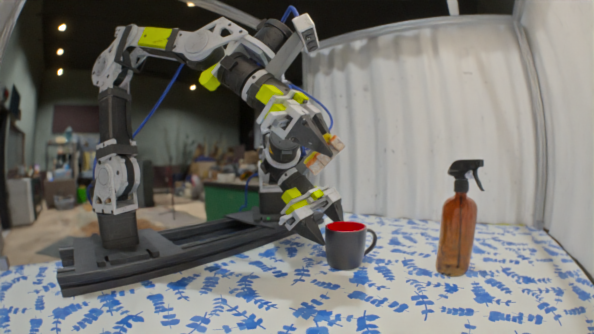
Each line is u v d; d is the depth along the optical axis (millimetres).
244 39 340
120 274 325
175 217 4155
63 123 5188
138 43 337
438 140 759
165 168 8824
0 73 1014
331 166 1053
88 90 5871
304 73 1050
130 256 334
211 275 420
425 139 793
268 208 726
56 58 4022
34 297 177
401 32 792
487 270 343
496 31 542
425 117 786
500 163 613
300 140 316
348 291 364
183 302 313
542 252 327
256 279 416
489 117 625
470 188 693
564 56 235
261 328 270
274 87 312
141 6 3571
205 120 10319
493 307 229
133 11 3644
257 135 11268
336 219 528
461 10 3636
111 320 221
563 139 338
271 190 729
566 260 243
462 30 637
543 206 473
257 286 389
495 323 194
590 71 141
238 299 341
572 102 254
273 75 346
